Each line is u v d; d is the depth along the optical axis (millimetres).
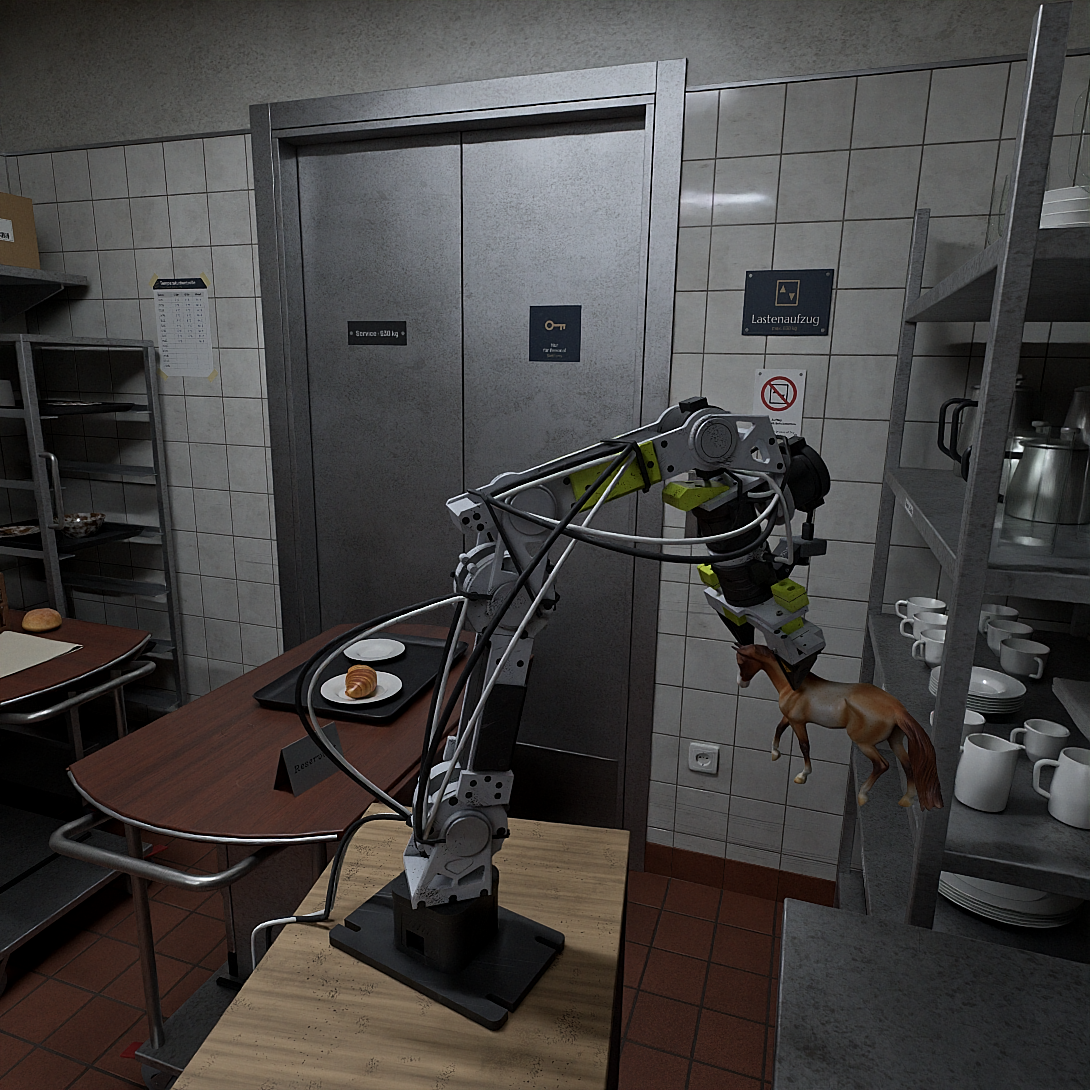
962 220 1690
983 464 821
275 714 1558
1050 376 1698
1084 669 1503
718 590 837
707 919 2092
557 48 1888
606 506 2171
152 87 2277
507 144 2050
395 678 1692
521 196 2067
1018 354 790
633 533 2071
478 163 2085
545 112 1917
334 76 2088
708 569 838
